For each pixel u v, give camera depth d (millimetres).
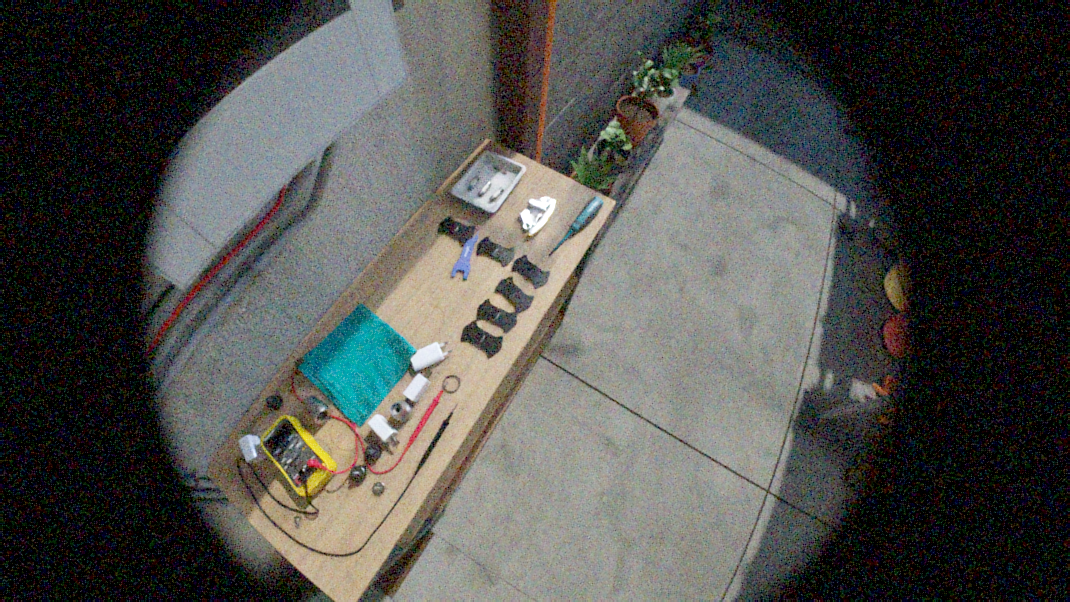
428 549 1131
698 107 2095
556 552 1145
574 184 754
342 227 551
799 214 1790
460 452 845
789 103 2217
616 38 1200
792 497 1226
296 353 584
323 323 608
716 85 2215
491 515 1185
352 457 524
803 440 1316
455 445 539
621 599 1087
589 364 1414
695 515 1202
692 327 1496
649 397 1371
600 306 1517
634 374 1405
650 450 1292
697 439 1312
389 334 597
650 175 1830
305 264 519
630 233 1675
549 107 1034
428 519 1064
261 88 216
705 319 1514
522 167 741
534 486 1229
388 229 665
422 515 785
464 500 1201
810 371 1435
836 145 2081
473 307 632
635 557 1144
